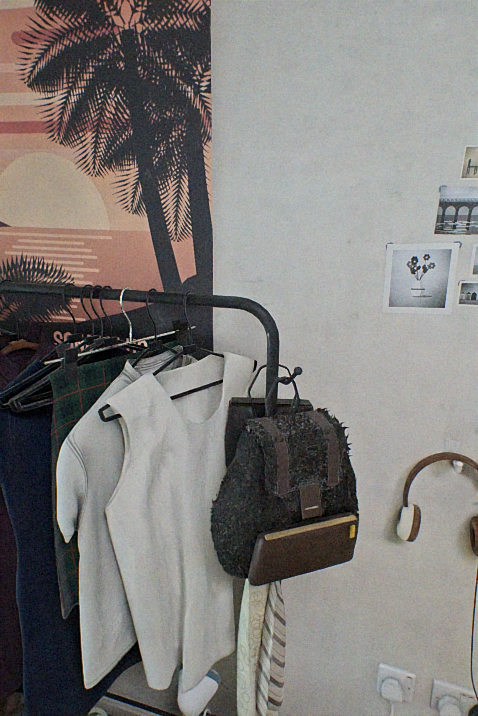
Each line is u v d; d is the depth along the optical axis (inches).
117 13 36.91
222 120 36.89
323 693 49.69
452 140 32.71
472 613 42.08
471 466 38.49
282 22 33.87
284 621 35.32
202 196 38.55
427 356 37.12
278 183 36.90
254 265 39.29
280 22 33.91
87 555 32.04
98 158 40.59
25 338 38.62
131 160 39.75
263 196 37.52
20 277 46.57
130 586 33.45
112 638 35.90
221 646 39.81
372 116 33.74
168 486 33.46
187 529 33.51
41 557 37.59
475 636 42.61
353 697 48.64
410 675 45.40
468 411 37.36
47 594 38.51
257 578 28.33
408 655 45.28
